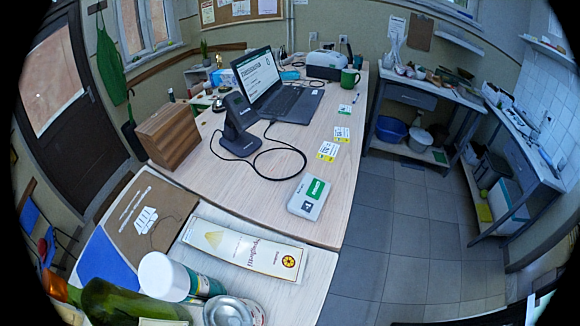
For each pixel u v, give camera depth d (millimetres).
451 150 1562
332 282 856
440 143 1429
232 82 936
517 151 543
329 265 309
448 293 644
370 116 1763
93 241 240
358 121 677
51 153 472
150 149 440
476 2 634
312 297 261
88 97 872
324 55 911
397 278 822
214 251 297
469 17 743
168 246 299
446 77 1095
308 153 546
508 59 709
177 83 1948
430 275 783
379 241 1030
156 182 432
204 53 1786
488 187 955
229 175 481
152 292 108
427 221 1090
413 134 1383
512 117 632
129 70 1188
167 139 438
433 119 1548
